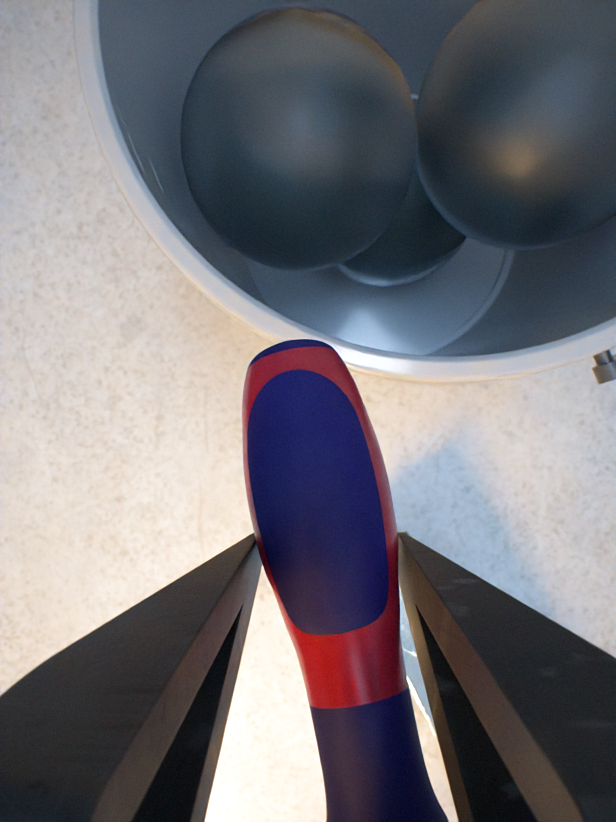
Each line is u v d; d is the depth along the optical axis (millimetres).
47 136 447
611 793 51
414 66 398
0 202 449
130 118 219
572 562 434
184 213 256
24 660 451
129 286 446
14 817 51
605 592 433
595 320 207
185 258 198
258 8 312
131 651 76
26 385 449
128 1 222
